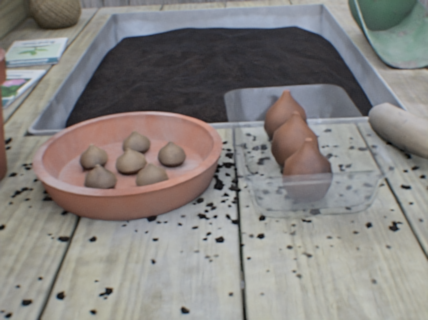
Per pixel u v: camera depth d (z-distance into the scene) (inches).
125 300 13.35
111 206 15.87
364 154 19.39
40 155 17.85
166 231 15.81
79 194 15.72
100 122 20.23
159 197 15.97
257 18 40.12
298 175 15.81
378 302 12.89
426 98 23.66
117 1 72.90
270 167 18.86
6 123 23.74
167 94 26.35
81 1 73.02
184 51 31.43
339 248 14.76
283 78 28.75
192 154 19.36
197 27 40.42
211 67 29.00
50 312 13.10
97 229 16.06
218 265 14.36
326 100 25.92
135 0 72.92
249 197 17.22
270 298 13.18
